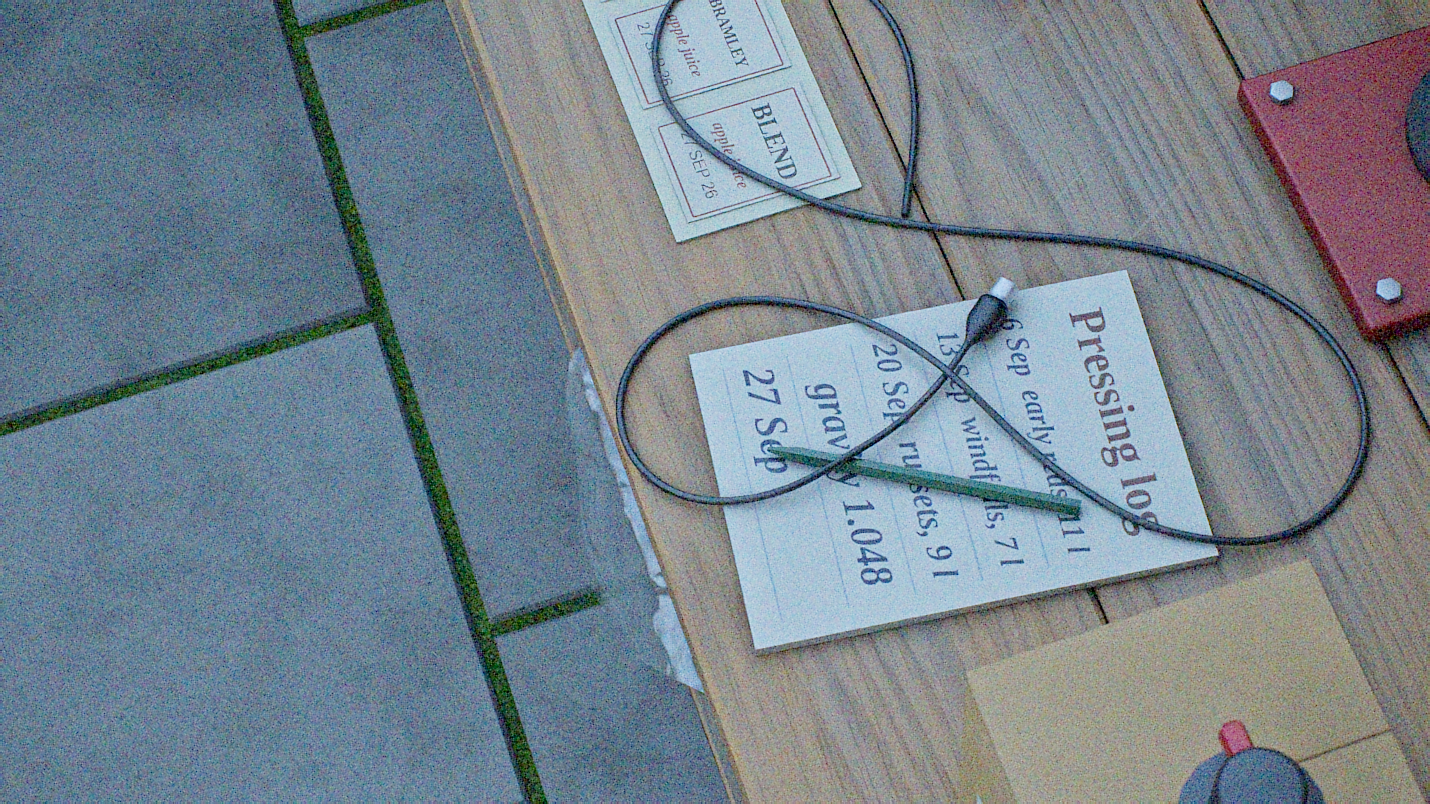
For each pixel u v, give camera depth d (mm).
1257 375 1158
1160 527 1114
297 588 2090
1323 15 1250
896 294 1187
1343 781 852
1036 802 854
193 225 2262
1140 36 1249
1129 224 1199
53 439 2166
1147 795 853
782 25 1259
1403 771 852
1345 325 1168
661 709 2027
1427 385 1152
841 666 1102
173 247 2252
